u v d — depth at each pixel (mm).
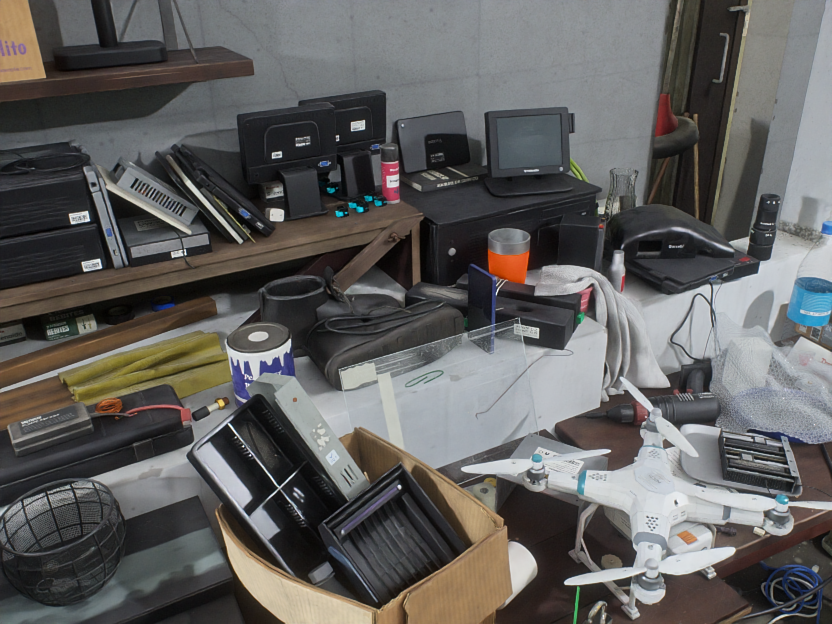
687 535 1077
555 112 1705
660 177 4082
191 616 1018
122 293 1346
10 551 939
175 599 1007
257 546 1015
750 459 1362
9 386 1369
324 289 1405
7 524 1063
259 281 1753
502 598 981
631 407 1513
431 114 1831
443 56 1784
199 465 980
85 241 1301
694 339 1760
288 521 1051
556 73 1957
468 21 1778
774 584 2152
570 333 1454
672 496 1084
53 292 1283
